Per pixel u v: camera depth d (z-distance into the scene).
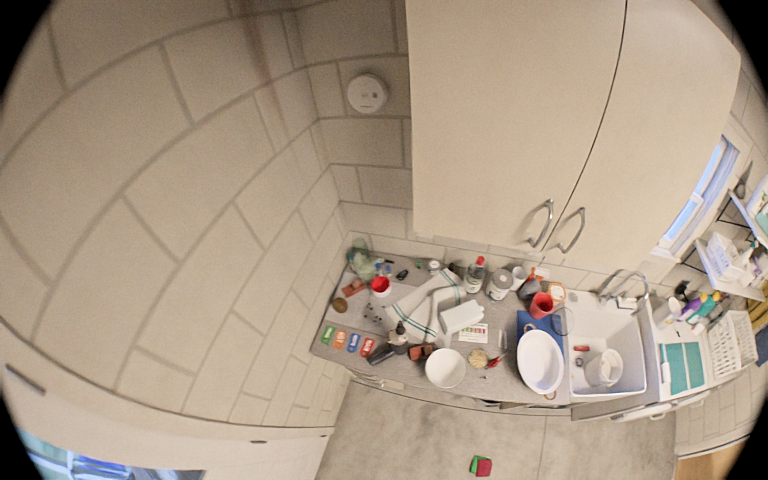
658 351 0.619
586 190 0.393
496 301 1.035
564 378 0.747
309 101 0.716
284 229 0.739
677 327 0.637
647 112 0.214
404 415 1.461
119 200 0.235
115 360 0.219
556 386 0.677
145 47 0.181
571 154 0.356
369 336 1.002
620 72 0.200
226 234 0.507
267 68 0.494
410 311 1.056
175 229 0.365
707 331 0.495
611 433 0.969
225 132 0.439
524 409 1.342
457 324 0.920
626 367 0.796
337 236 1.140
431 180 0.521
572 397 0.746
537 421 1.256
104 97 0.149
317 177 0.875
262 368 0.684
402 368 0.898
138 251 0.286
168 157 0.317
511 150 0.404
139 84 0.205
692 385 0.384
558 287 0.951
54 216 0.110
